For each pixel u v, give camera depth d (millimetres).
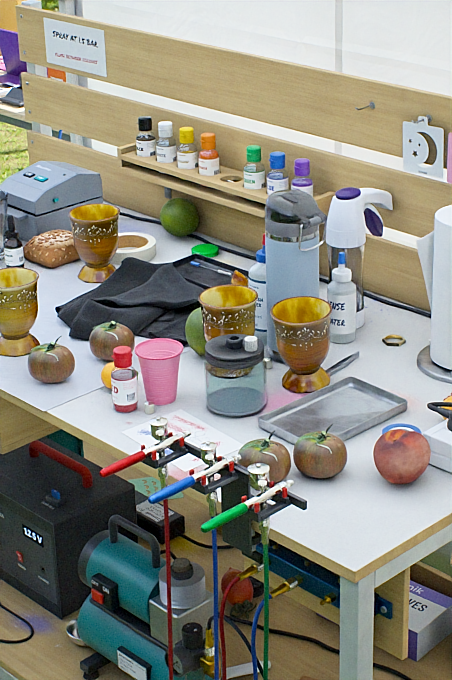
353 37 2560
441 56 2430
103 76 2774
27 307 2200
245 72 2481
